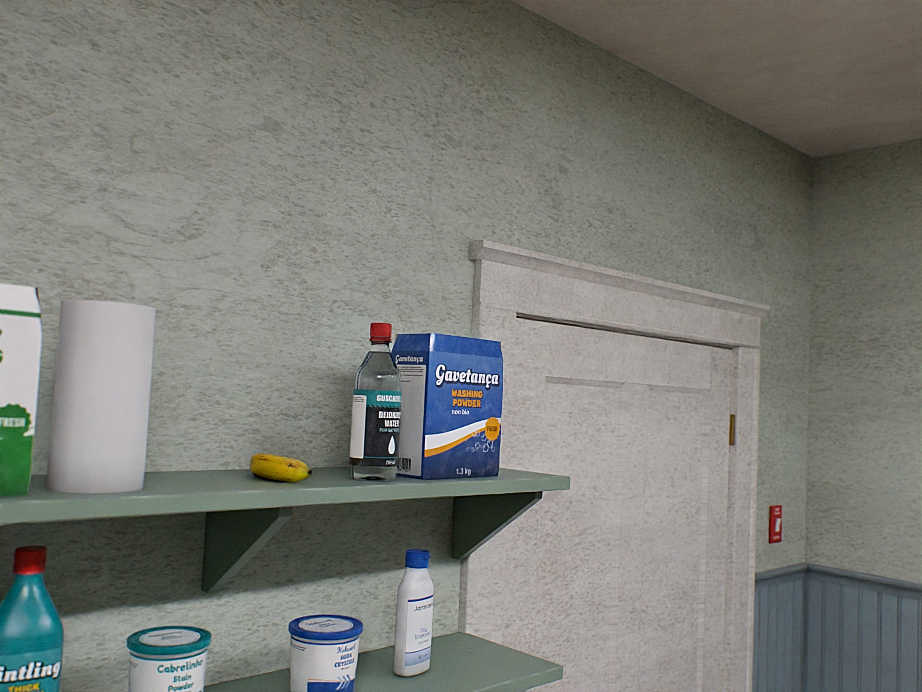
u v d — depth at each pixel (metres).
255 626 1.398
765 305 2.533
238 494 1.080
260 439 1.407
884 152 2.691
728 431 2.458
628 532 2.118
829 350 2.770
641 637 2.163
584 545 2.009
